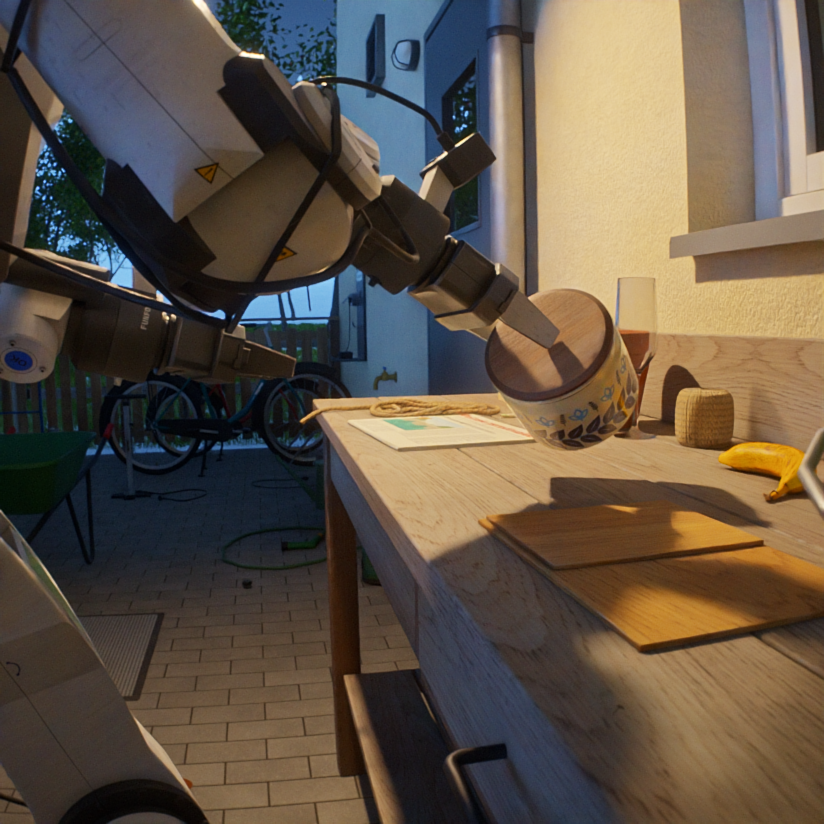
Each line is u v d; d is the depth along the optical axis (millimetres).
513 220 1780
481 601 441
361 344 4962
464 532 589
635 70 1295
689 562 487
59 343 670
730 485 731
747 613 395
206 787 1628
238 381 11951
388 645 2451
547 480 776
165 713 1969
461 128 2822
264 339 6290
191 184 360
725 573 462
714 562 485
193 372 727
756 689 316
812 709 293
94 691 550
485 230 2148
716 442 940
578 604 432
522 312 705
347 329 5904
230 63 350
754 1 1120
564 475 799
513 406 744
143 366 701
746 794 239
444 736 1413
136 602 2810
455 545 555
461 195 2853
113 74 328
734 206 1186
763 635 374
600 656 361
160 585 3009
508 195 1772
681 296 1207
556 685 333
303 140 366
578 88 1542
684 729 288
